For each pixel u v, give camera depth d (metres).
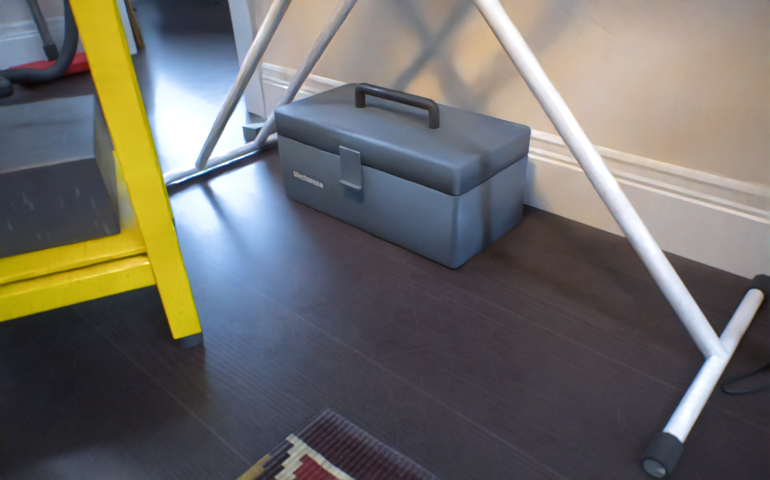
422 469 0.570
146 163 0.605
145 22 2.529
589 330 0.755
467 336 0.750
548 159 0.983
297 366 0.710
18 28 1.881
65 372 0.709
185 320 0.717
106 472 0.587
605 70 0.866
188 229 0.998
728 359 0.682
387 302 0.814
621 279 0.849
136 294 0.842
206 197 1.099
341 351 0.731
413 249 0.912
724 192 0.821
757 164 0.785
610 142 0.909
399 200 0.885
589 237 0.949
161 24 2.485
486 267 0.882
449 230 0.842
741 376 0.676
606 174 0.676
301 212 1.041
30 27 1.905
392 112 0.969
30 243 0.653
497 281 0.851
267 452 0.603
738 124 0.780
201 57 1.995
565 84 0.917
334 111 0.979
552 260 0.895
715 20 0.746
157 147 1.315
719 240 0.849
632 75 0.844
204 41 2.198
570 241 0.940
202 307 0.813
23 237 0.647
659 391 0.663
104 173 0.684
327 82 1.270
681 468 0.577
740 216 0.815
